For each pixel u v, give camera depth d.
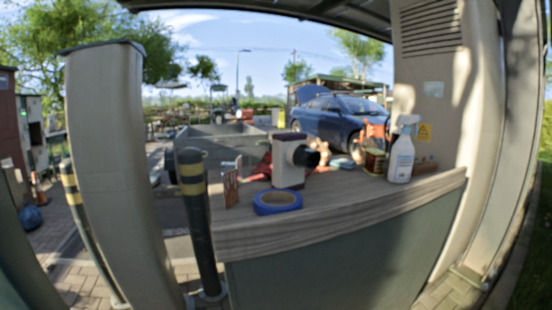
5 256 0.249
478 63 0.590
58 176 2.583
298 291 0.396
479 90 0.617
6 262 0.246
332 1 2.242
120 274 0.590
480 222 0.913
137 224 0.589
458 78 0.704
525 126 0.633
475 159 0.687
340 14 3.157
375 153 0.640
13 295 0.245
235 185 0.466
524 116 0.632
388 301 0.612
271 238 0.328
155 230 0.702
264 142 2.244
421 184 0.458
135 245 0.594
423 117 0.942
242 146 2.199
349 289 0.468
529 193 1.704
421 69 0.903
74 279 0.821
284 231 0.334
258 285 0.353
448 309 0.715
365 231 0.419
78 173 0.484
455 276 0.939
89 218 0.527
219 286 1.018
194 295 0.993
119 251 0.575
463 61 0.658
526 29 0.496
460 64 0.676
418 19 0.832
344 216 0.375
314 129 5.140
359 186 0.571
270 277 0.357
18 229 0.328
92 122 0.470
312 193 0.531
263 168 0.722
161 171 3.247
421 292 0.907
